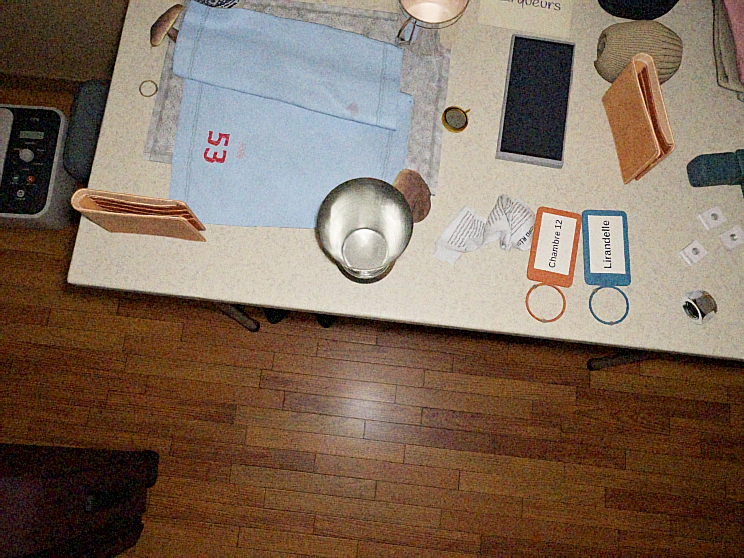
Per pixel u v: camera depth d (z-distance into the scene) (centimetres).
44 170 128.2
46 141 129.6
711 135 68.0
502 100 68.7
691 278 64.5
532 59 68.6
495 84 69.1
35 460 96.2
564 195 66.4
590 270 64.3
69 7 114.6
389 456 129.9
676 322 63.5
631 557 126.0
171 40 69.5
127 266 64.4
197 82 68.2
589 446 130.6
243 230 65.3
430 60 69.2
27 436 130.2
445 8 70.3
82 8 114.4
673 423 131.7
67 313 135.8
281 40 69.3
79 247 64.8
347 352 134.4
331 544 126.1
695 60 69.9
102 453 115.1
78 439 130.1
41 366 133.3
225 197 65.8
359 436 130.7
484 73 69.4
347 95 66.7
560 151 66.3
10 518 78.6
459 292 64.1
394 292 64.0
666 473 129.5
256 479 128.7
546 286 64.3
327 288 64.0
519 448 130.4
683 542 126.7
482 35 70.4
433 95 68.3
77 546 92.8
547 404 132.4
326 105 66.3
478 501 128.1
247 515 127.2
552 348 134.9
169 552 125.5
